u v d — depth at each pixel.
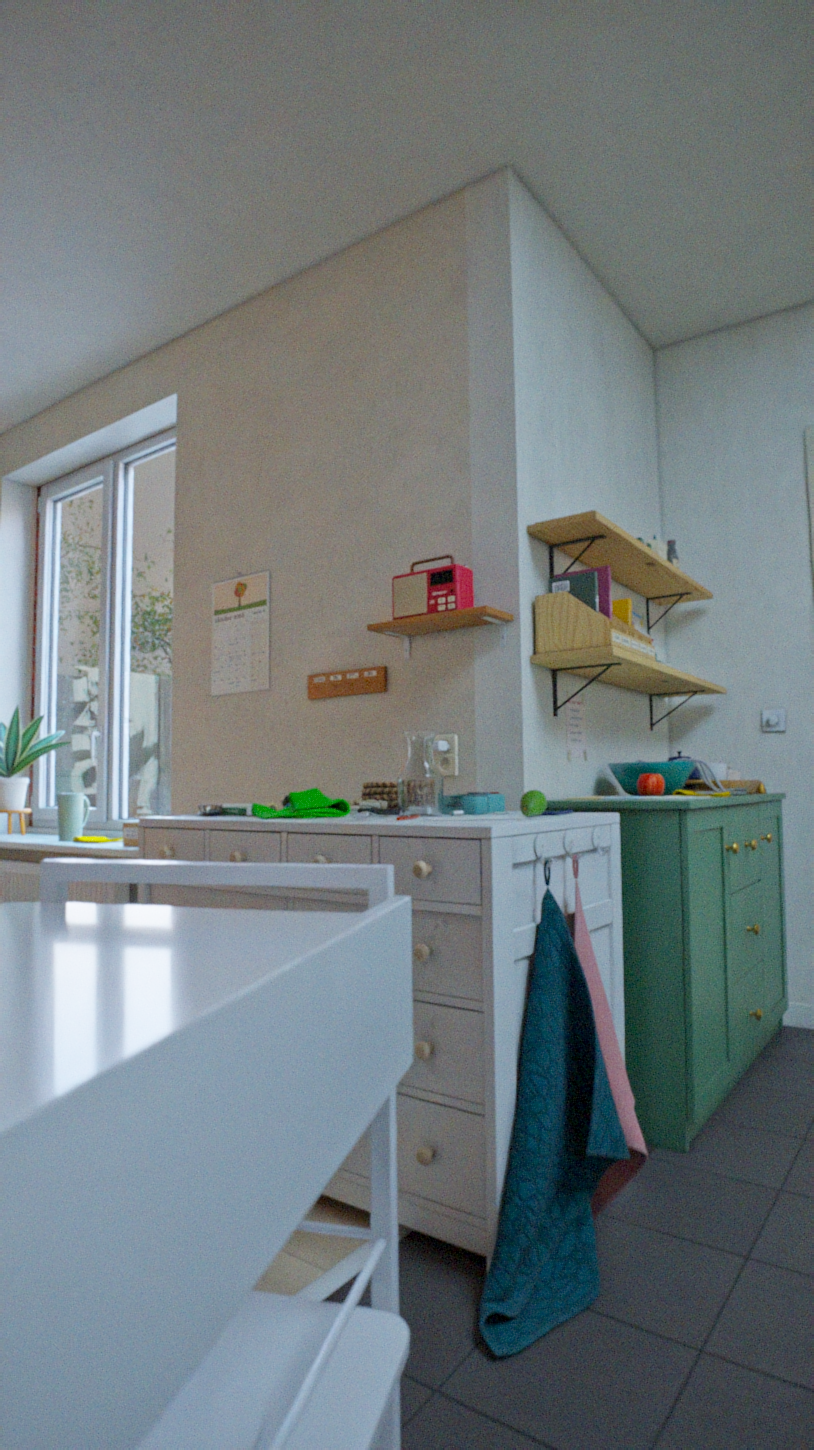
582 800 2.066
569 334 2.556
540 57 1.908
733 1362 1.172
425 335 2.407
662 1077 1.915
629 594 2.878
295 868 0.756
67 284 2.779
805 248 2.621
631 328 3.066
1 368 3.333
